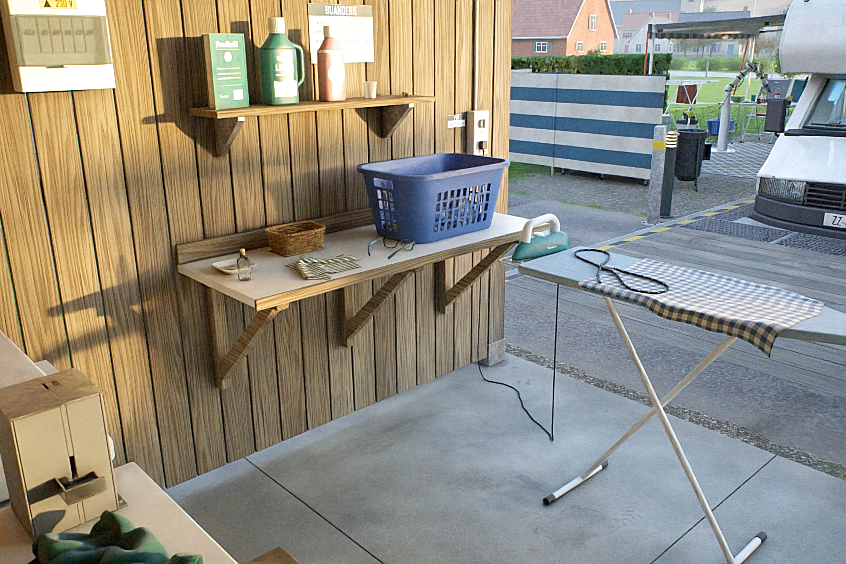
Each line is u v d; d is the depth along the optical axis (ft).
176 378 8.640
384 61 9.706
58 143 7.211
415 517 8.596
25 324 7.367
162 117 7.857
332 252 8.739
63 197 7.350
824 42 22.074
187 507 8.828
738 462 9.656
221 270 7.942
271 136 8.801
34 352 7.484
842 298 15.856
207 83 7.740
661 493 9.007
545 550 8.011
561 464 9.652
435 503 8.856
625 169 28.119
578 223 22.756
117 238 7.808
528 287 16.797
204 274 7.938
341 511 8.721
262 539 8.238
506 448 10.049
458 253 8.911
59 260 7.455
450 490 9.112
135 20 7.455
